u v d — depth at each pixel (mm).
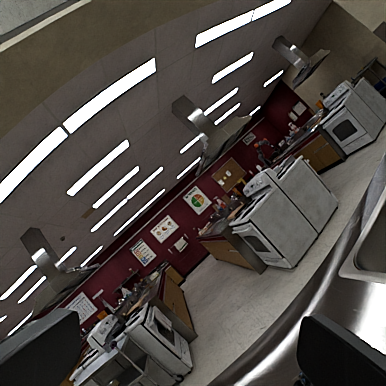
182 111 3118
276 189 2721
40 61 856
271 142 9403
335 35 4607
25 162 1750
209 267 6411
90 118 2080
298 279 2256
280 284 2502
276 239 2583
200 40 2290
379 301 354
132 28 1111
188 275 7868
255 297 2737
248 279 3454
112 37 1068
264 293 2637
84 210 3751
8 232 2236
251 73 4558
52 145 1913
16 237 2466
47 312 7128
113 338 2317
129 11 986
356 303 397
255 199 3173
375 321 332
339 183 3321
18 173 1764
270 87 7221
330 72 5475
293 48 3693
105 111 2171
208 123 3108
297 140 5156
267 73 5466
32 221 2558
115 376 2073
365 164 2873
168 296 3729
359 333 338
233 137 3281
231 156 9087
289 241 2591
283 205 2681
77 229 4156
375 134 3132
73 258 5472
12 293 3667
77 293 7445
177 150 5259
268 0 2389
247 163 9083
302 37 4868
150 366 2141
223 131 2823
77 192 3054
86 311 7317
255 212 2636
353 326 359
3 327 4921
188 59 2473
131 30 1120
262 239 2603
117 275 7752
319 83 6091
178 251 8129
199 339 2833
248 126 9469
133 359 2144
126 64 1820
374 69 4453
